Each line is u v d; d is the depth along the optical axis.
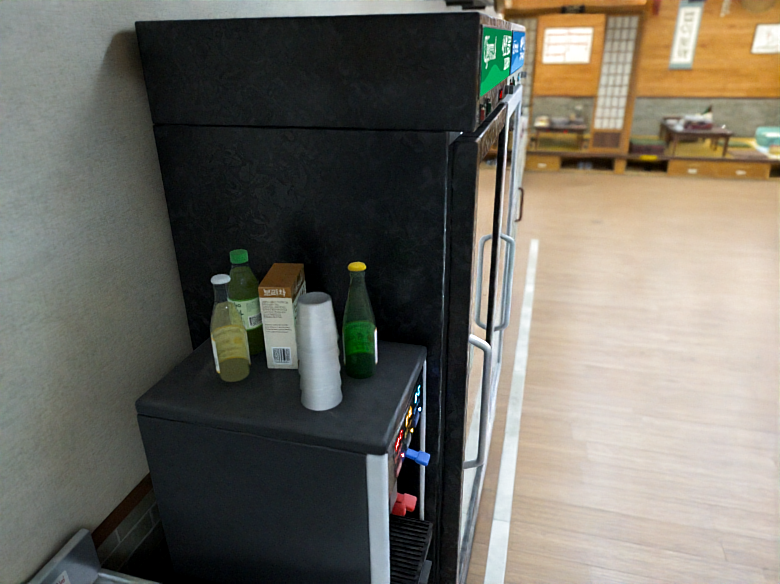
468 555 1.960
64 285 1.007
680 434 2.850
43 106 0.930
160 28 1.056
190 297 1.293
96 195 1.059
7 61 0.862
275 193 1.129
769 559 2.163
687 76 9.090
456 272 1.097
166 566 1.392
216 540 1.079
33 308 0.949
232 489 1.008
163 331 1.291
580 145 8.386
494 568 2.138
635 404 3.087
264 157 1.104
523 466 2.653
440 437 1.277
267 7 1.607
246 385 1.025
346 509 0.952
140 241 1.188
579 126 8.405
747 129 9.161
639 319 4.015
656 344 3.686
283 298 1.013
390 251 1.113
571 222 6.149
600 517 2.365
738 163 7.765
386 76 0.981
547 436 2.850
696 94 9.156
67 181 0.991
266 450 0.946
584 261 5.071
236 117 1.086
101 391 1.120
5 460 0.925
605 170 8.357
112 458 1.169
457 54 0.937
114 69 1.072
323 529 0.986
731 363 3.459
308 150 1.074
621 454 2.719
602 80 7.798
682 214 6.363
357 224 1.109
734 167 7.798
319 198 1.108
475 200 1.039
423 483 1.283
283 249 1.176
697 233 5.743
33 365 0.960
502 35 1.253
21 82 0.888
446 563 1.420
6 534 0.940
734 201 6.829
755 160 7.664
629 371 3.394
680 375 3.345
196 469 1.012
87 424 1.092
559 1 9.145
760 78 8.841
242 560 1.082
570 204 6.813
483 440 1.262
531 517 2.370
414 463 1.243
